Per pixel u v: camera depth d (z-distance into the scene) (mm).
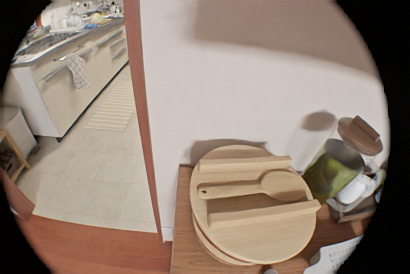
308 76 319
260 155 364
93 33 1824
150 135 429
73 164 1444
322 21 250
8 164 1113
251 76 325
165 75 327
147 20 262
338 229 372
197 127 414
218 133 426
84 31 1741
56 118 1449
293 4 238
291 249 226
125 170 1460
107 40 2181
